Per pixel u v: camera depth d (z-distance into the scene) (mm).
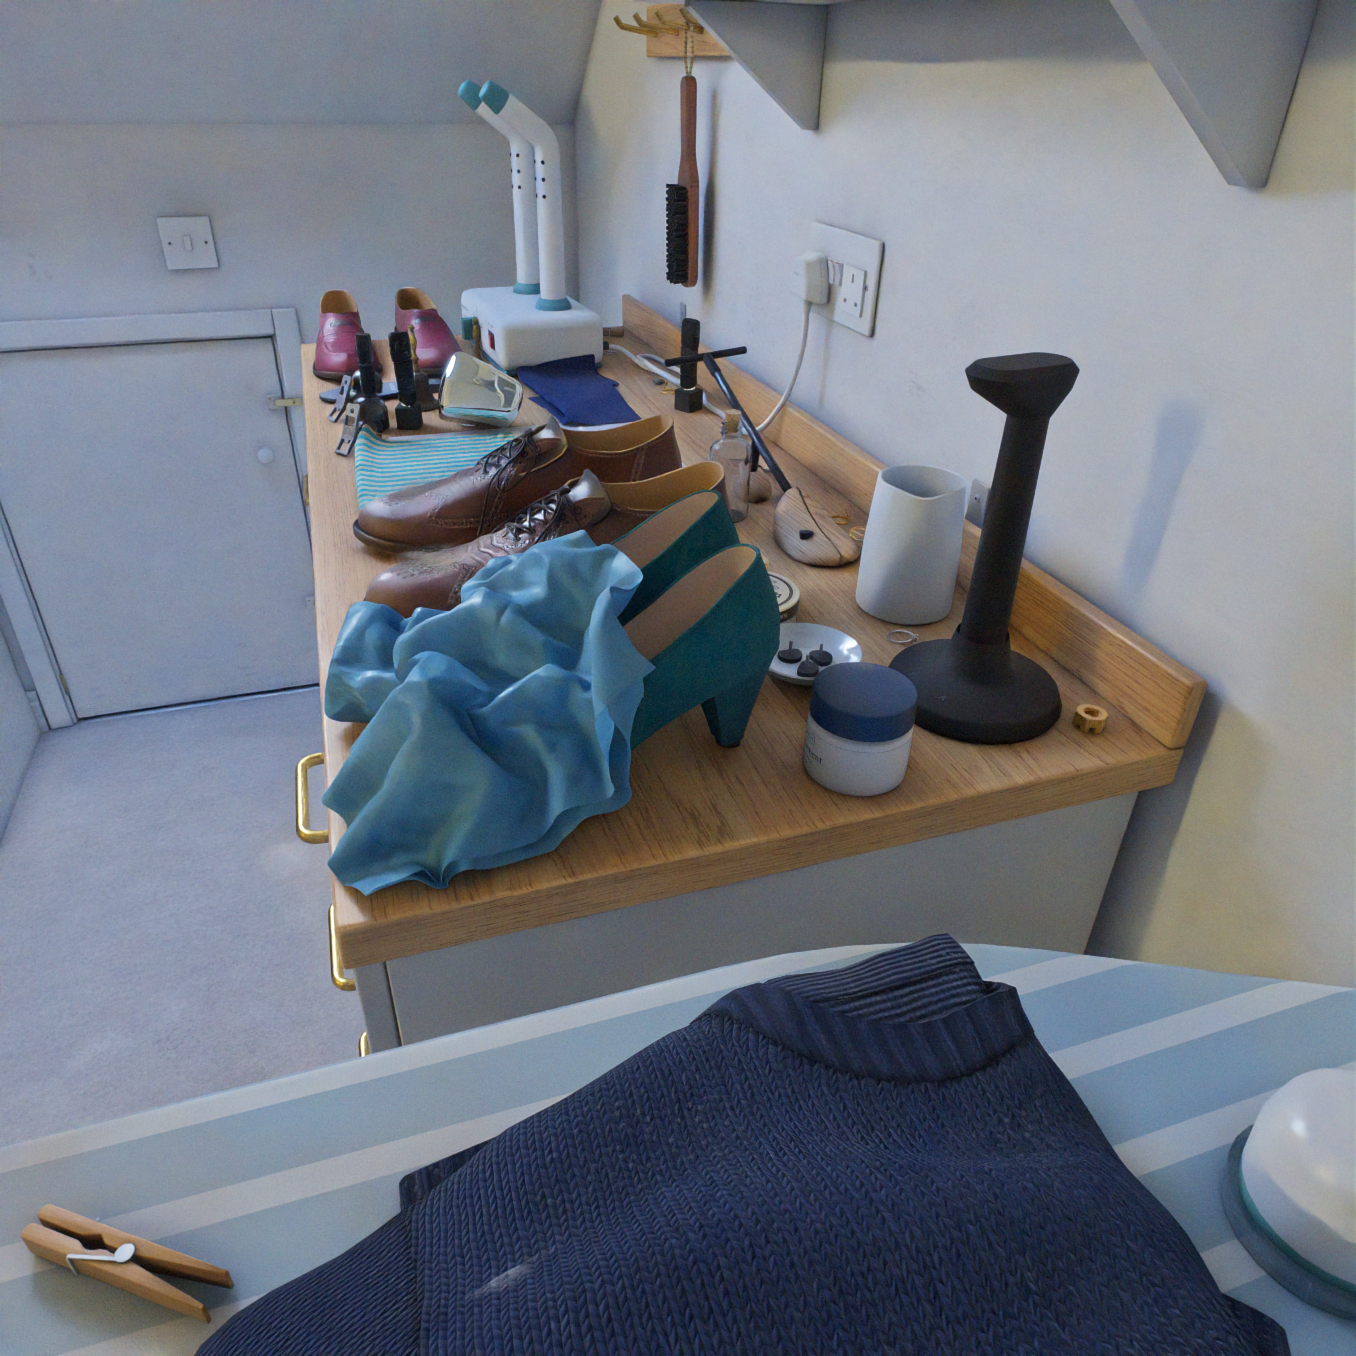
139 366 1820
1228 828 627
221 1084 1378
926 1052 346
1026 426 565
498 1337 250
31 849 1781
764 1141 312
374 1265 299
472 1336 254
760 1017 360
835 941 645
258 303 1828
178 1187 345
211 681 2176
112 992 1511
